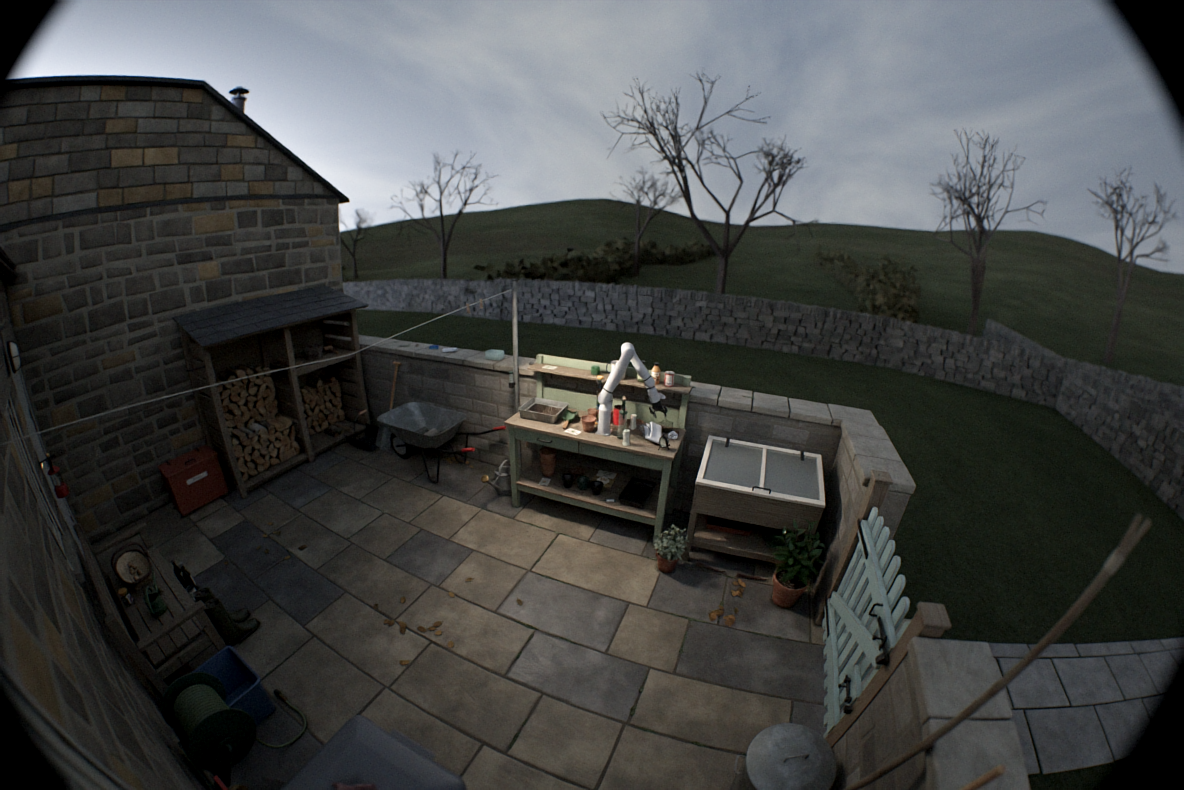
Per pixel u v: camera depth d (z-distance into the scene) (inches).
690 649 92.44
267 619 87.13
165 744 32.81
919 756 30.42
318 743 59.76
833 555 98.30
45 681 11.80
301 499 140.91
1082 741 36.76
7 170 43.21
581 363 144.15
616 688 82.30
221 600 88.43
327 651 82.69
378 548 121.81
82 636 28.27
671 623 100.68
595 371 138.17
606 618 102.60
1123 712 35.13
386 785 33.82
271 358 165.01
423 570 115.13
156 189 99.68
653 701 78.81
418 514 140.83
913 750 29.35
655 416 131.50
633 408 141.56
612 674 85.97
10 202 48.02
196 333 113.73
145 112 84.42
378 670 80.76
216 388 121.18
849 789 34.47
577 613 104.00
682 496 146.82
